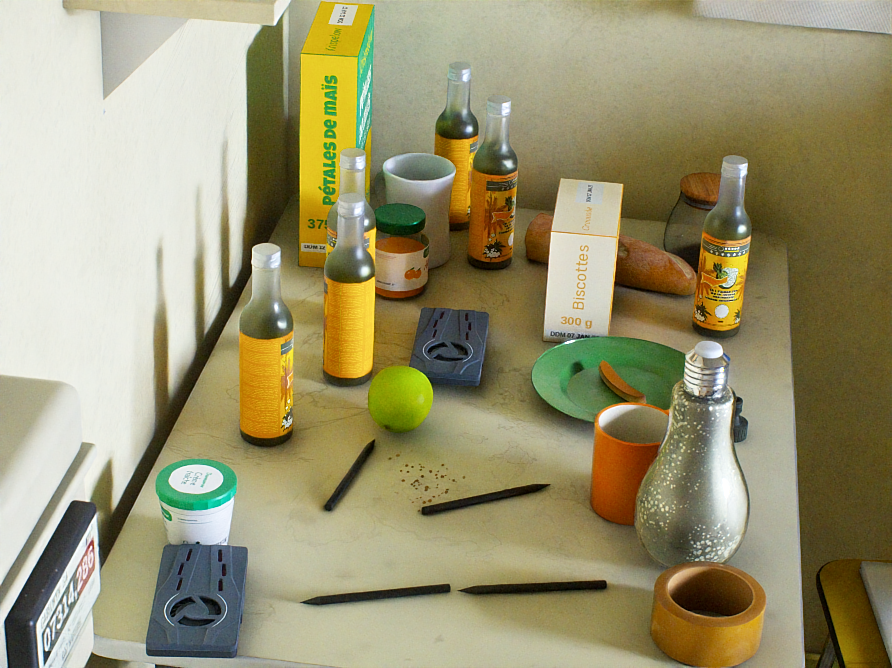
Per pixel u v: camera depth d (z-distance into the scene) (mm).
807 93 2464
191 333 2153
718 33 2444
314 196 2335
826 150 2496
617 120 2516
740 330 2281
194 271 2138
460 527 1893
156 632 1684
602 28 2462
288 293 2316
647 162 2537
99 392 1808
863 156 2492
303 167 2318
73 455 1163
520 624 1759
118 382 1871
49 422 1126
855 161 2497
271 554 1840
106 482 1864
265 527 1879
